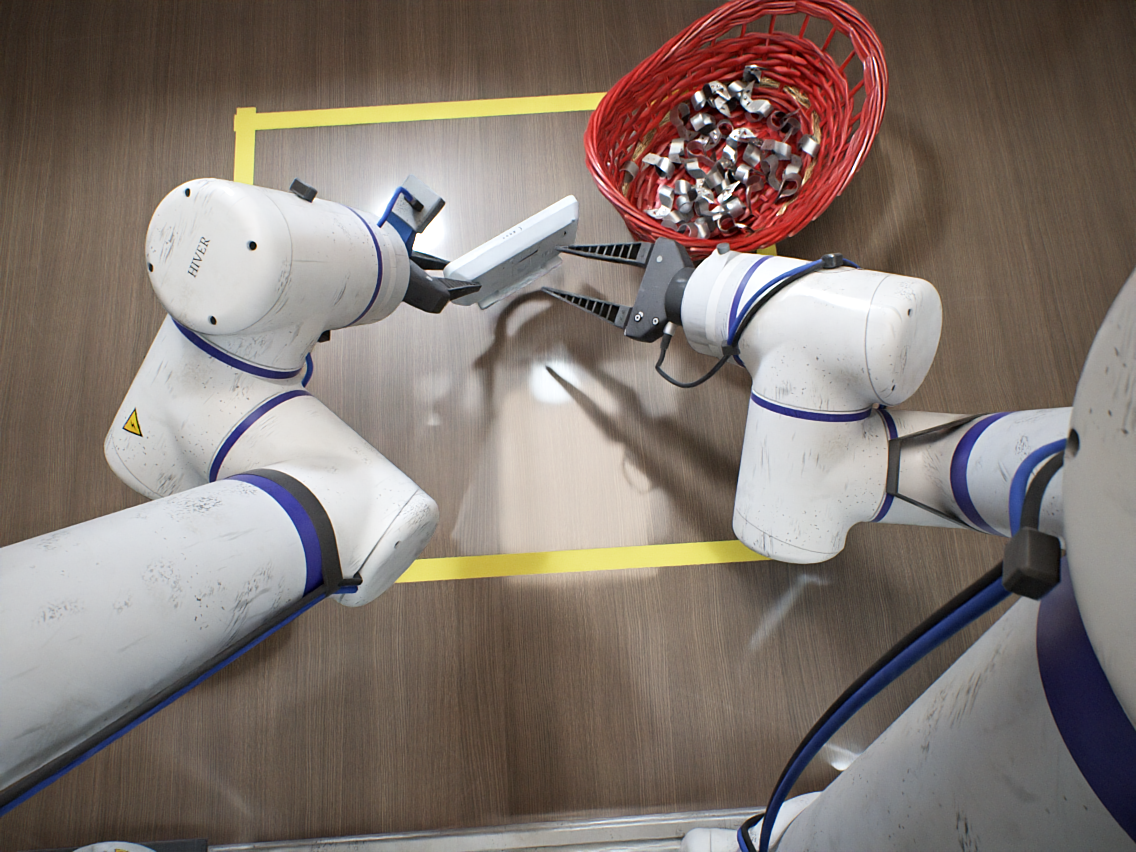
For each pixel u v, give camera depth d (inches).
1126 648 6.97
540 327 39.91
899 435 26.58
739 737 35.19
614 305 32.13
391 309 26.87
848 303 24.22
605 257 32.84
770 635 36.29
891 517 27.26
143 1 44.53
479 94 43.23
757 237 35.70
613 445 38.43
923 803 11.72
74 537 15.20
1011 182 42.19
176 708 35.28
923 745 11.97
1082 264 41.04
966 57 44.10
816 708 35.52
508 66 43.69
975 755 10.37
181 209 20.20
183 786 34.49
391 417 38.68
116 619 14.43
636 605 36.57
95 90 43.08
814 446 26.03
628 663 35.93
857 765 15.42
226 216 19.84
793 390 25.76
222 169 41.95
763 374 26.63
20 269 40.43
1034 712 9.17
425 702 35.44
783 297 25.58
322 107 42.94
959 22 44.67
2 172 41.79
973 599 9.03
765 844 17.30
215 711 35.26
